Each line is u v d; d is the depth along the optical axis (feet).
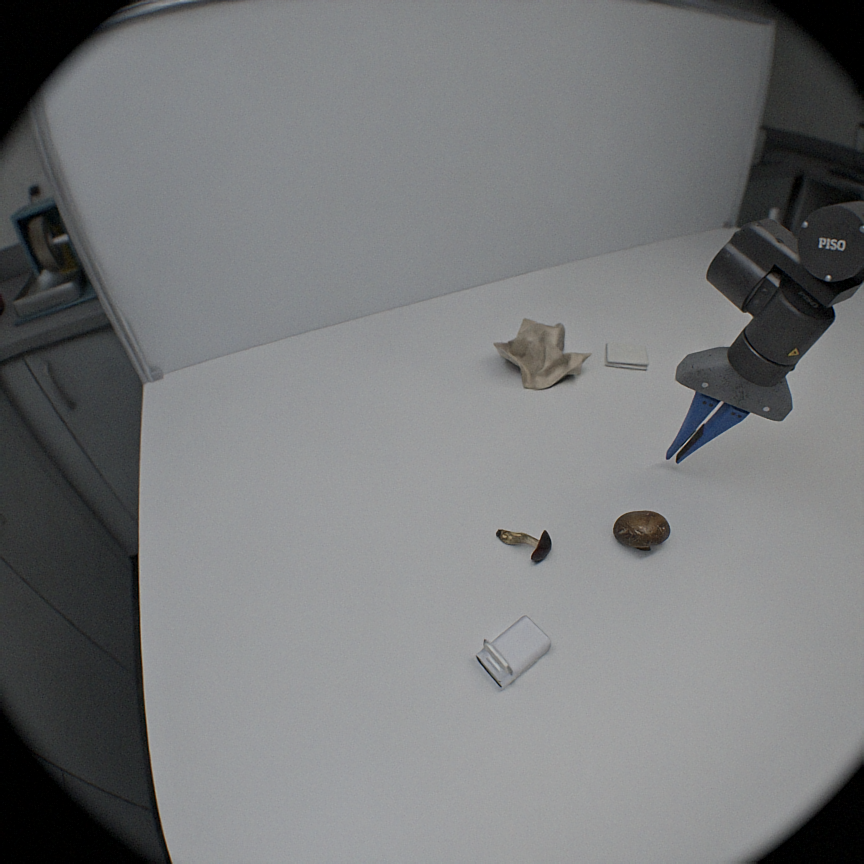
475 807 1.116
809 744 1.133
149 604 1.606
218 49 2.018
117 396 3.757
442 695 1.348
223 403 2.546
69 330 3.232
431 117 2.695
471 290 3.503
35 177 3.950
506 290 3.473
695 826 1.027
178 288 2.593
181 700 1.342
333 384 2.630
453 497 1.942
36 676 2.381
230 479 2.087
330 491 2.003
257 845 1.044
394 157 2.740
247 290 2.793
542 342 2.465
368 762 1.211
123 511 4.381
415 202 2.966
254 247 2.669
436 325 3.106
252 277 2.763
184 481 2.090
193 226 2.447
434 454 2.148
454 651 1.451
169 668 1.422
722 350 1.431
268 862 1.013
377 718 1.303
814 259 1.040
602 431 2.212
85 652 3.084
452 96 2.674
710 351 1.457
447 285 3.437
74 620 3.121
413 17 2.319
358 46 2.295
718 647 1.395
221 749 1.235
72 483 3.957
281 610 1.583
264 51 2.117
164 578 1.692
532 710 1.301
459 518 1.856
